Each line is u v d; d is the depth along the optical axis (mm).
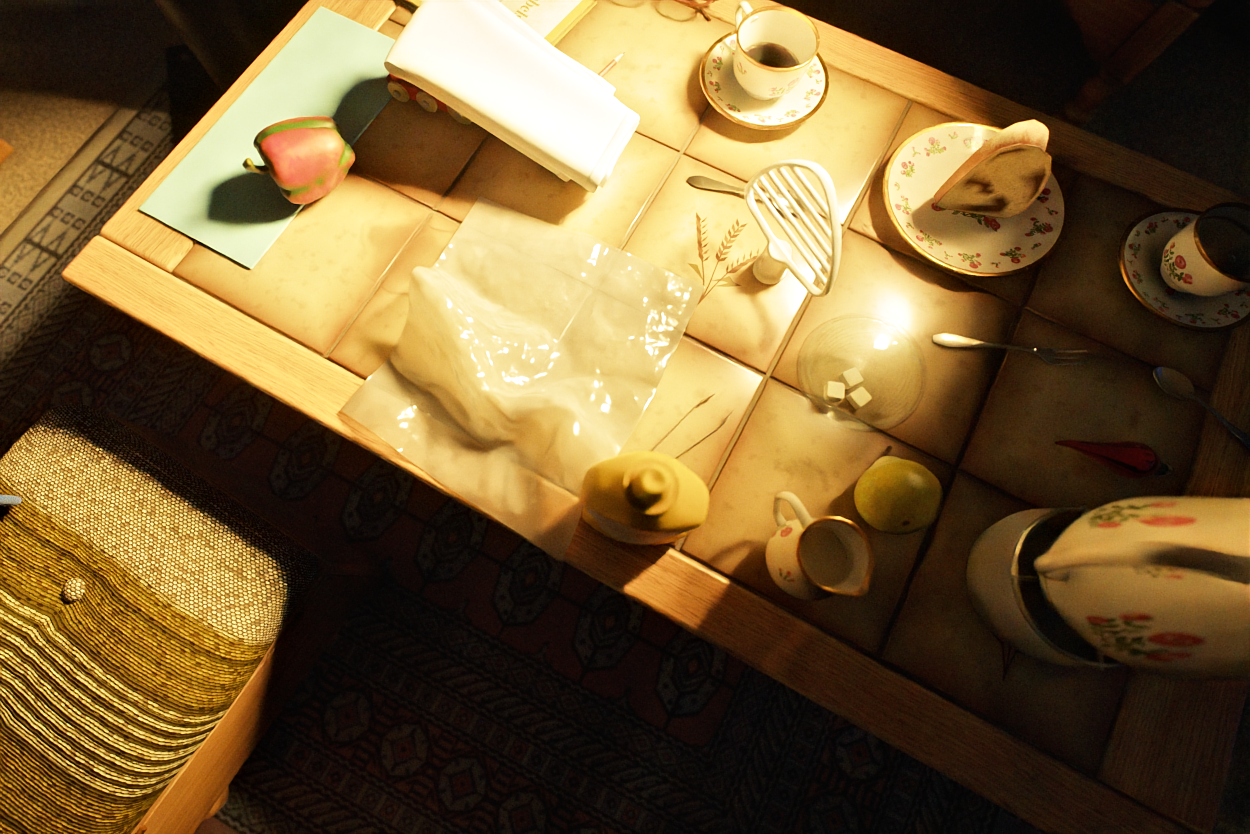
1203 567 305
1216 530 342
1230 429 573
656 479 369
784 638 524
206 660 664
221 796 943
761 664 518
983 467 567
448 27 564
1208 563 305
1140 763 500
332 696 1023
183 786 756
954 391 587
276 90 674
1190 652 357
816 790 990
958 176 593
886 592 535
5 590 671
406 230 631
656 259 624
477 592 1070
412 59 549
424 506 1111
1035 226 626
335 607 883
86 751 626
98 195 1285
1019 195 595
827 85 662
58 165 1313
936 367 594
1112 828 487
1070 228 638
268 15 1421
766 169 531
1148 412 583
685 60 694
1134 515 397
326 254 622
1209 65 1411
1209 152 1345
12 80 1373
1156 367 588
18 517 688
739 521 551
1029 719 508
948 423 578
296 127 586
